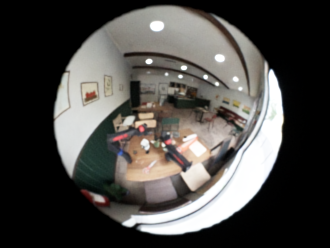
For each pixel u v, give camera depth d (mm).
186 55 1379
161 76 5400
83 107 298
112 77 961
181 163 437
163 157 690
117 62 916
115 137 350
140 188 622
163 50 1208
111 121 1150
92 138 451
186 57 1520
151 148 794
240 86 1756
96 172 262
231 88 3120
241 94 2405
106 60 468
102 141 698
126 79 2048
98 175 265
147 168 521
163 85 5981
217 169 953
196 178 607
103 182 265
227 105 3946
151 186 495
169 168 562
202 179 572
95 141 506
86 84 259
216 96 4948
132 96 3043
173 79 5907
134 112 3511
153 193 405
